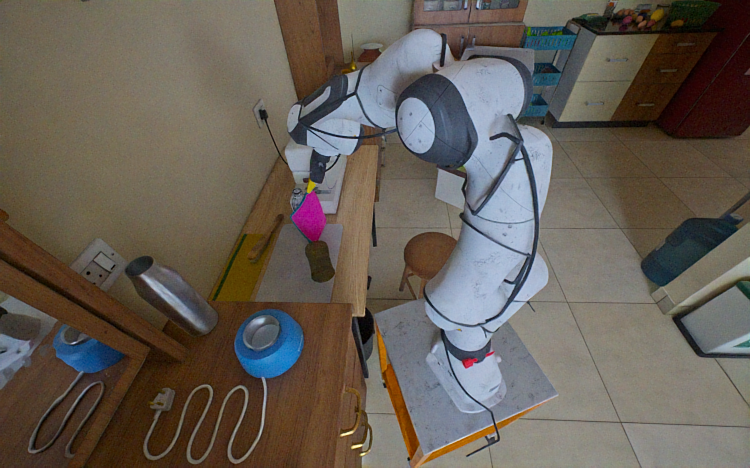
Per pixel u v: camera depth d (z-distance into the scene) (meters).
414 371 0.769
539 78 2.714
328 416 0.580
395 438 1.253
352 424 0.869
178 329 0.719
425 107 0.332
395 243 2.009
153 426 0.570
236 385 0.626
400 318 0.873
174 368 0.655
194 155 0.837
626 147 2.714
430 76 0.339
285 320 0.644
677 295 1.517
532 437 1.238
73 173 0.523
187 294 0.621
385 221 2.159
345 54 2.948
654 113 2.787
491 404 0.703
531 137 0.345
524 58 1.956
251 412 0.590
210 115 0.908
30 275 0.396
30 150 0.461
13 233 0.366
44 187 0.480
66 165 0.512
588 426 1.258
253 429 0.570
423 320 0.866
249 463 0.534
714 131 2.678
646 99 2.694
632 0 2.547
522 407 0.704
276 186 1.264
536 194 0.356
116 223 0.604
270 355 0.593
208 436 0.565
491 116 0.356
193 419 0.585
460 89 0.334
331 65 2.035
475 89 0.340
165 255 0.734
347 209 1.146
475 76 0.345
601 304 1.644
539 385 0.736
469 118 0.335
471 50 2.113
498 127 0.362
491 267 0.444
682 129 2.676
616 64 2.489
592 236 1.989
